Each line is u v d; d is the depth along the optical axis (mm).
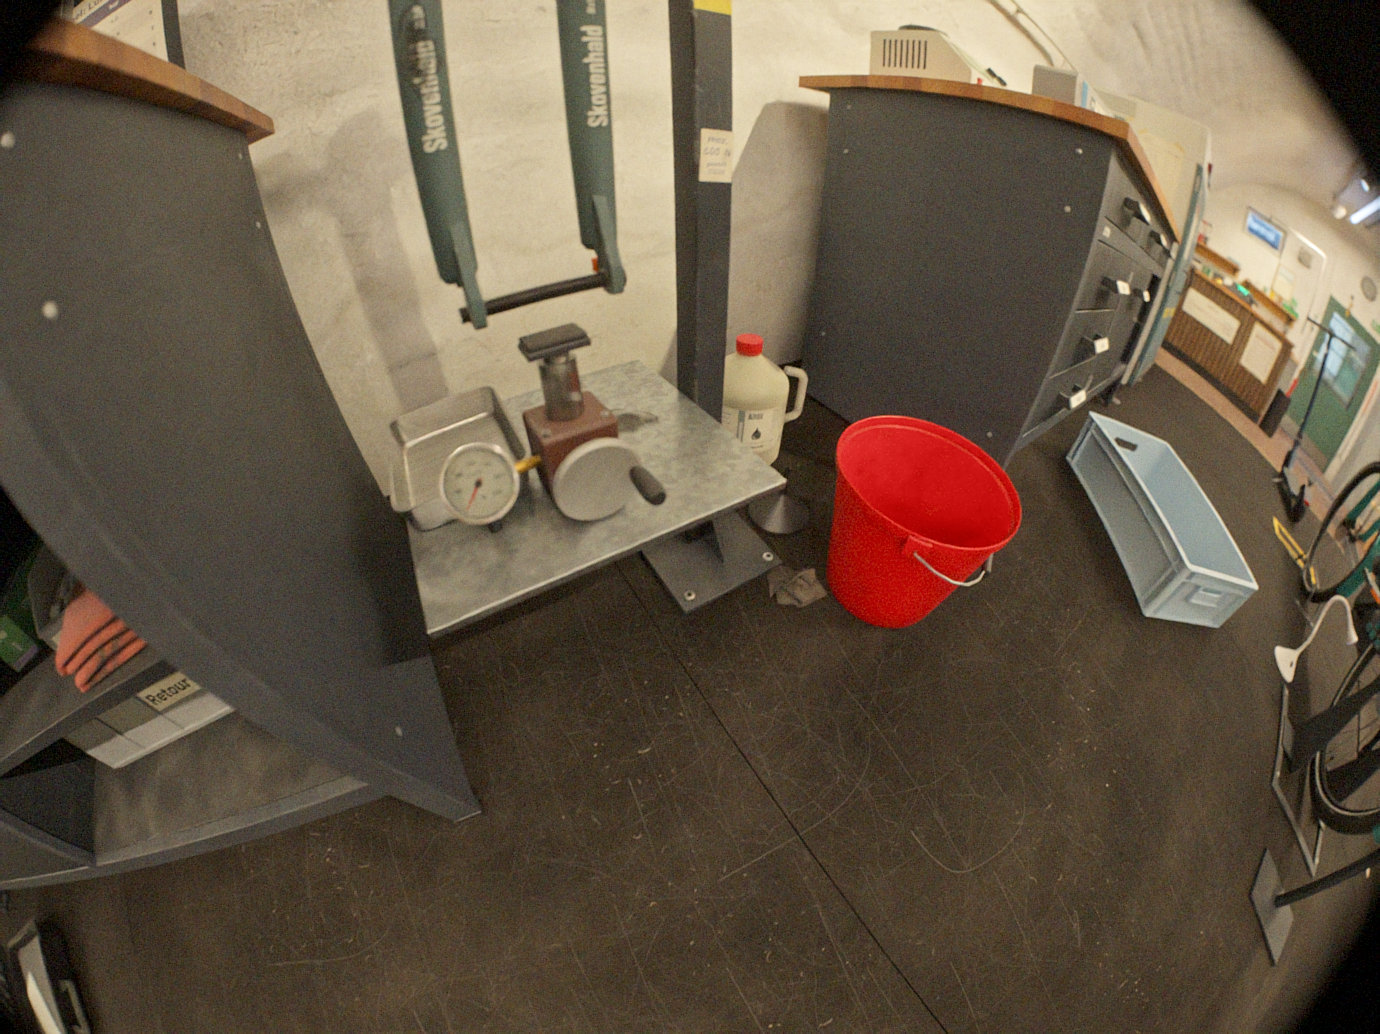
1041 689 577
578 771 561
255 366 319
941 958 342
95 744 239
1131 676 552
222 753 336
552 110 568
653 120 664
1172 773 402
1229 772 341
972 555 481
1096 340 561
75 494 86
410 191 570
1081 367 678
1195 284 1664
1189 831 316
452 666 670
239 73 225
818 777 539
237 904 353
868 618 684
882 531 535
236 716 370
